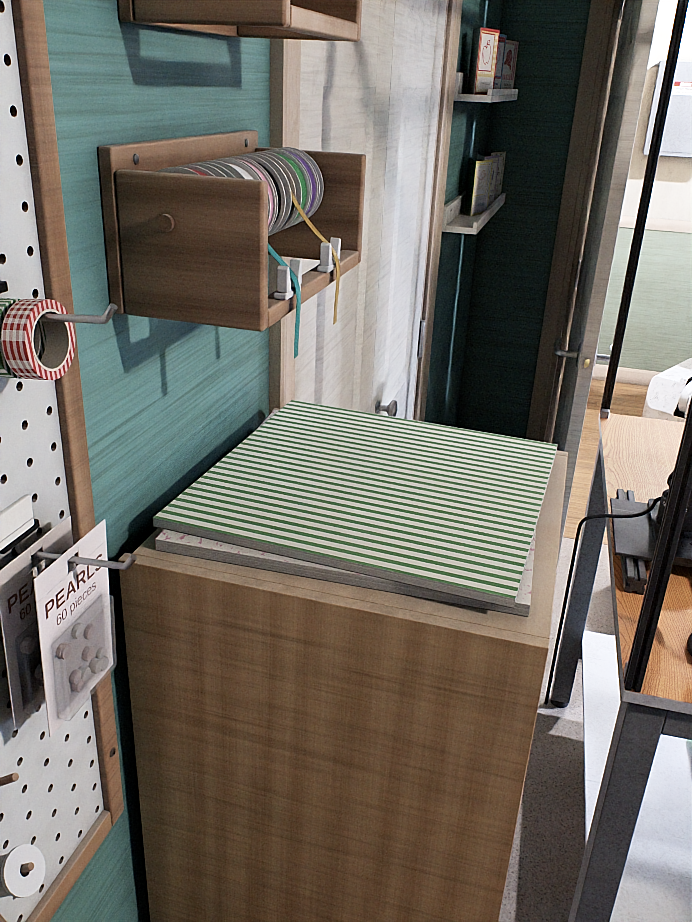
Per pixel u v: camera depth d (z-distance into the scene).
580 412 2.053
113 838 0.767
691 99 4.074
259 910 0.788
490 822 0.659
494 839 0.665
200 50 0.692
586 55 2.457
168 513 0.690
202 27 0.664
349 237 0.812
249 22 0.546
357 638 0.623
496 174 2.361
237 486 0.741
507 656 0.591
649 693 1.050
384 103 1.307
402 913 0.732
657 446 1.787
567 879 1.776
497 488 0.760
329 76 1.026
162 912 0.834
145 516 0.727
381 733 0.654
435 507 0.721
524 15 2.476
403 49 1.373
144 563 0.655
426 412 2.273
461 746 0.636
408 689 0.628
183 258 0.583
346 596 0.626
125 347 0.649
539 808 1.948
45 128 0.464
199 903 0.811
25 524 0.366
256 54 0.803
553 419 2.994
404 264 1.673
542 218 2.693
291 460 0.796
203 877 0.792
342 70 1.073
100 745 0.651
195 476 0.819
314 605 0.622
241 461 0.789
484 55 1.894
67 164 0.540
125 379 0.656
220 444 0.869
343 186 0.793
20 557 0.488
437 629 0.598
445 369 2.518
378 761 0.667
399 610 0.612
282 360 0.971
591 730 1.862
